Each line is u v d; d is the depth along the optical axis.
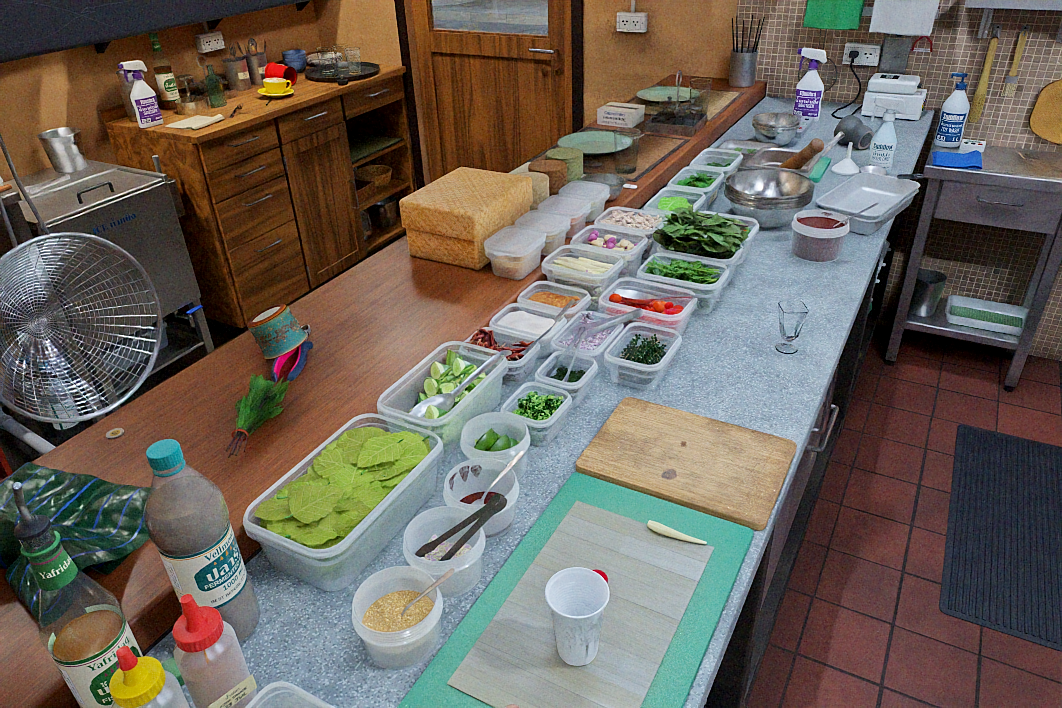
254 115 3.075
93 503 1.055
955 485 2.426
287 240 3.375
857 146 2.423
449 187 1.722
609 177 2.030
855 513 2.341
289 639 0.939
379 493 1.035
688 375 1.395
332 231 3.620
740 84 2.952
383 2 3.690
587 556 1.016
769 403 1.314
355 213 3.725
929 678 1.863
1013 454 2.537
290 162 3.288
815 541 2.251
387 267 1.699
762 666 1.905
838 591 2.094
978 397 2.820
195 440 1.192
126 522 1.032
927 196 2.653
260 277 3.287
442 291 1.591
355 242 3.782
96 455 1.169
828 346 1.462
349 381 1.318
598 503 1.104
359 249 3.812
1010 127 2.712
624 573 0.990
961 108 2.667
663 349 1.408
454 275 1.653
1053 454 2.531
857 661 1.909
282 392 1.264
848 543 2.240
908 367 3.001
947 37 2.673
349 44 3.903
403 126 3.941
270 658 0.917
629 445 1.208
